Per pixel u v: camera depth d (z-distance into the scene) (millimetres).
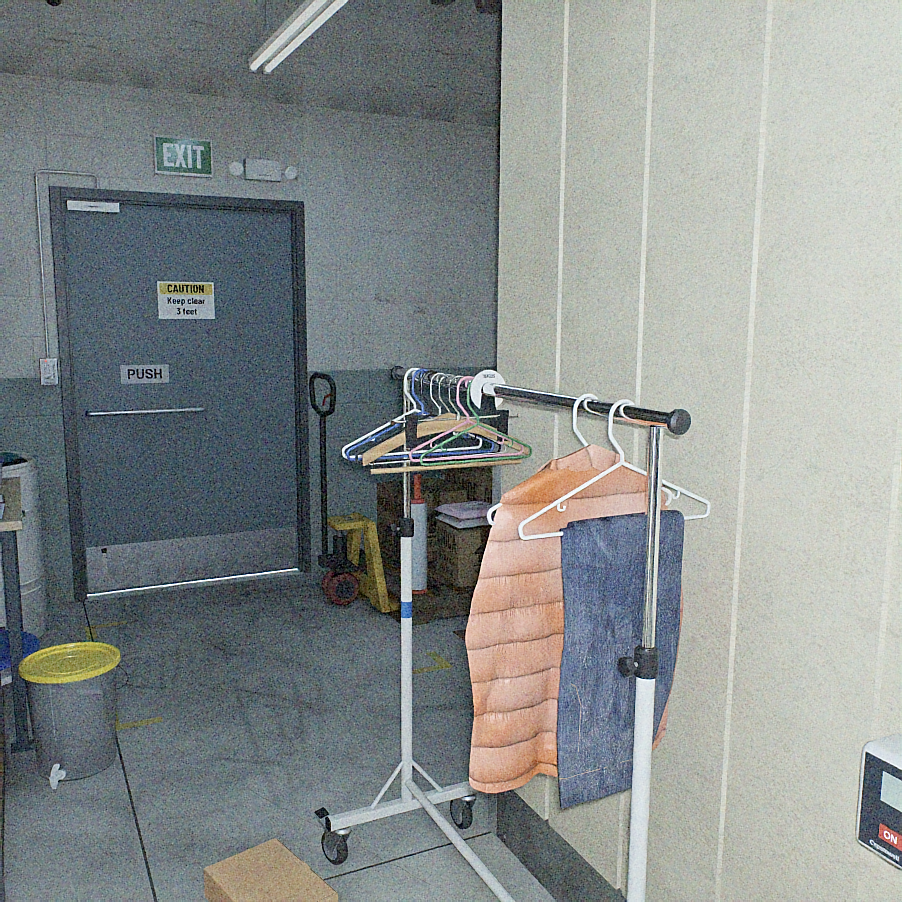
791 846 1629
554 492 1626
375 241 5277
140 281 4783
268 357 5150
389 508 5192
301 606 4775
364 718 3473
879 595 1425
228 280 4987
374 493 5509
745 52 1606
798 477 1559
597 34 1995
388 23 5122
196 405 5008
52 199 4478
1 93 4325
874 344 1404
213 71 4740
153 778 3019
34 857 2581
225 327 5017
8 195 4401
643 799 1564
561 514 1635
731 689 1753
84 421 4759
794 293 1541
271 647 4194
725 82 1655
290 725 3410
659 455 1471
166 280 4841
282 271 5114
